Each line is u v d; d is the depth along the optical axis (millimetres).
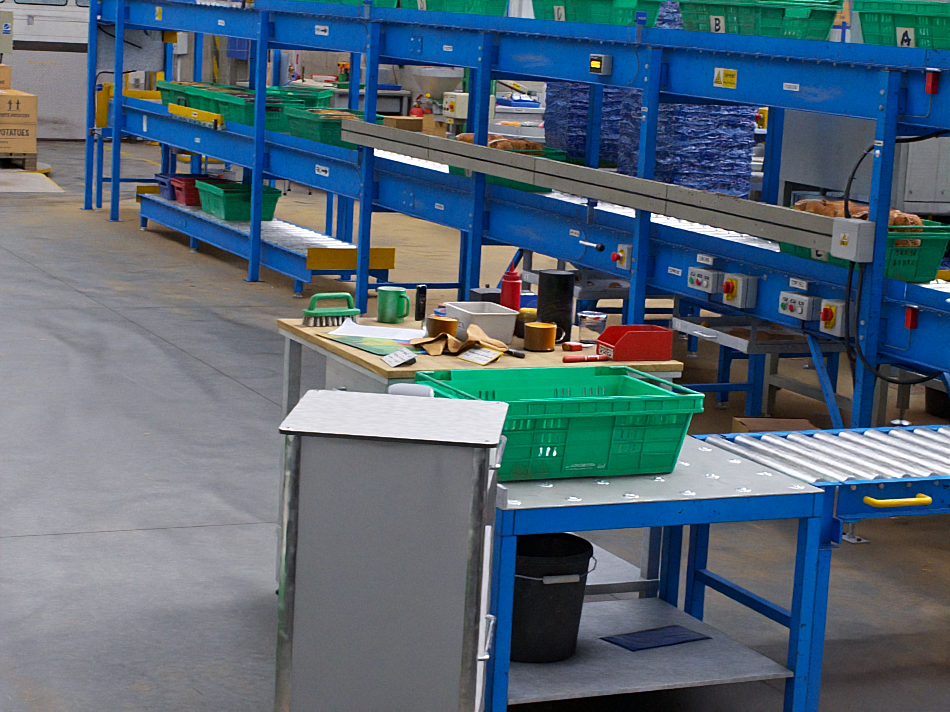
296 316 11536
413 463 4276
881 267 7150
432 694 4349
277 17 12523
